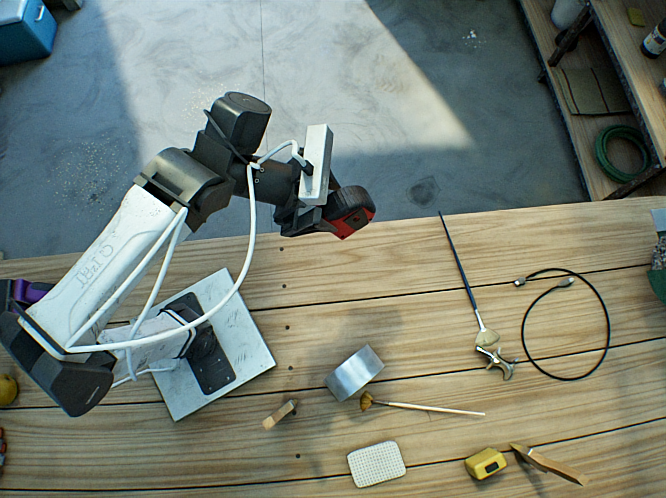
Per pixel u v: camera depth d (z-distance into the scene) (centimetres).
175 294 83.4
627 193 152.7
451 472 73.4
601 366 79.0
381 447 73.5
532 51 211.9
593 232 87.8
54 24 214.0
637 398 76.9
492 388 78.0
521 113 199.4
